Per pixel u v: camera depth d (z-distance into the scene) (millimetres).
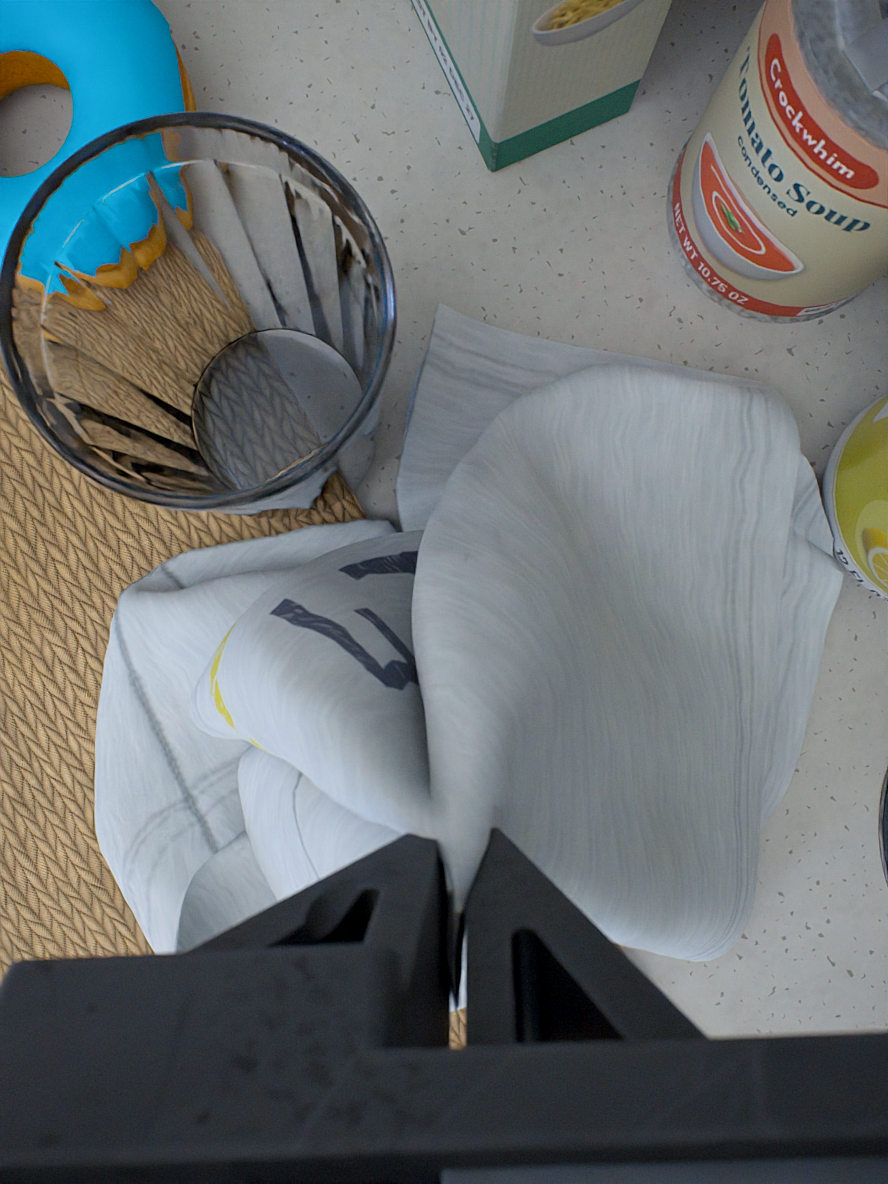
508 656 150
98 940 275
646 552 264
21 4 250
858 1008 282
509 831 126
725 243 254
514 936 106
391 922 94
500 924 107
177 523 276
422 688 159
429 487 266
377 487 282
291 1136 63
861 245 225
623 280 283
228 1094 66
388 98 283
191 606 257
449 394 269
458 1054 67
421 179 283
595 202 283
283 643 173
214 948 91
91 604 276
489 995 99
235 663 192
